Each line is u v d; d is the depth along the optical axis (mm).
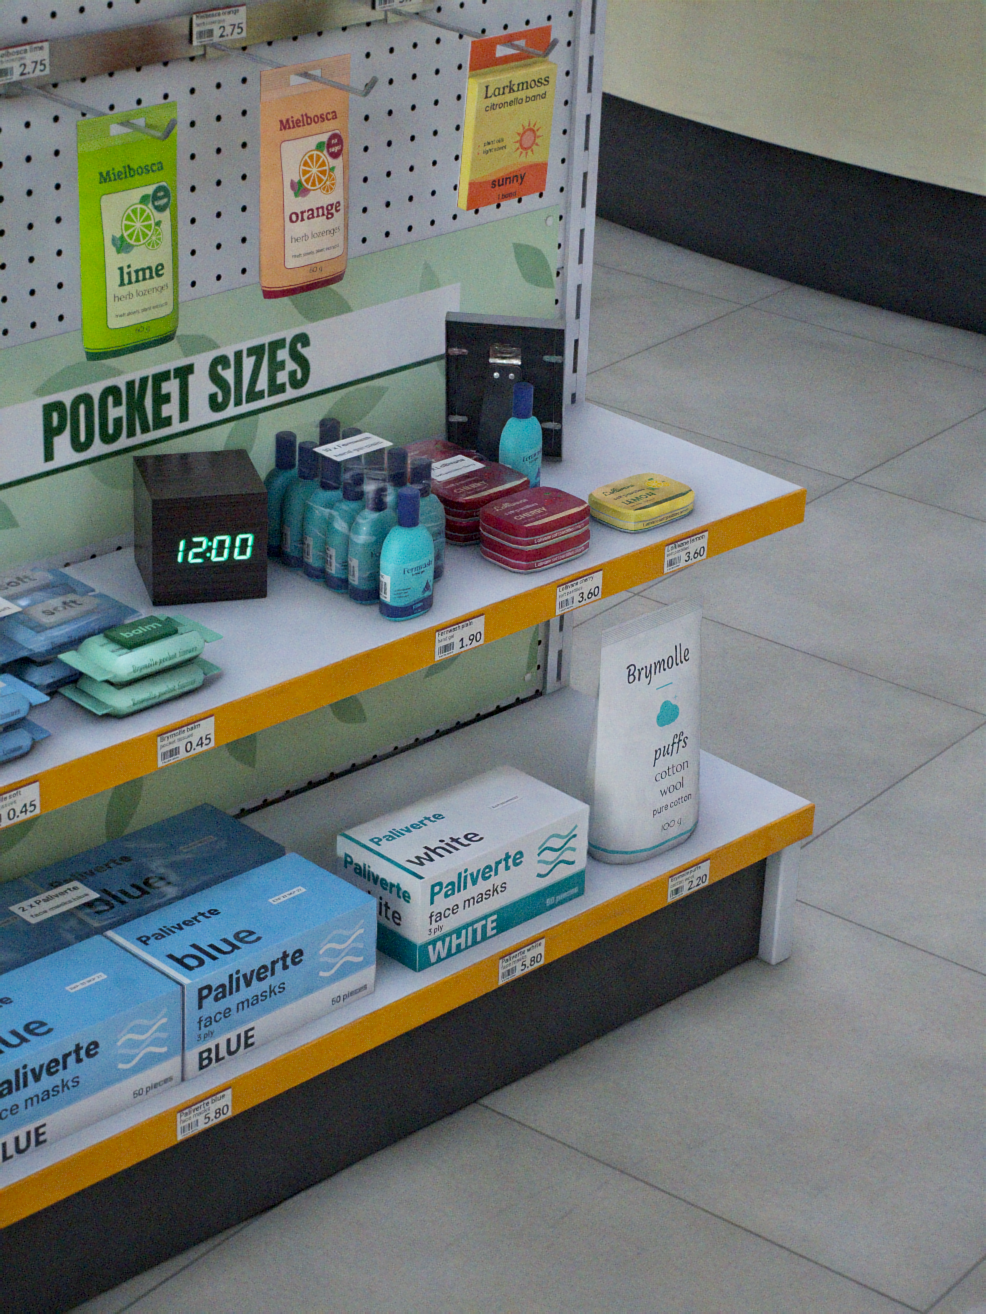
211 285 2345
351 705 2621
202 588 2275
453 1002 2362
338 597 2300
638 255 4466
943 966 2702
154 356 2327
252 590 2287
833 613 3365
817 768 3032
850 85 4188
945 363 4103
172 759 2110
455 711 2721
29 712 2110
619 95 4490
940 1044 2587
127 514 2363
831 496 3668
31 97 2164
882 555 3515
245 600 2289
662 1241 2324
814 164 4290
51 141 2190
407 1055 2393
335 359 2465
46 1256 2177
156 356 2329
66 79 2170
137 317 2110
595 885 2486
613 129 4546
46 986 2163
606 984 2551
